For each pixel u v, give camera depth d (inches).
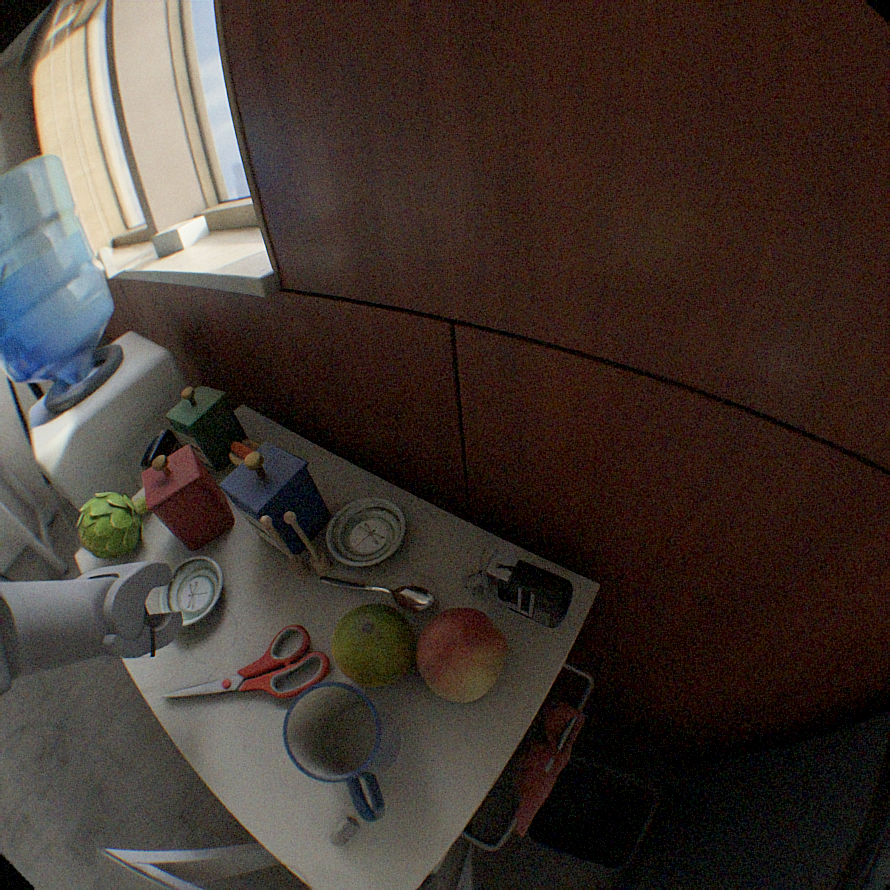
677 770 27.31
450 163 8.82
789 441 8.36
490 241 9.90
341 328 16.07
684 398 9.65
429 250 11.15
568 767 30.70
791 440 8.31
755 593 12.25
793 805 10.68
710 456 10.22
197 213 30.01
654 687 22.45
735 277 6.96
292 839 9.12
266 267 16.58
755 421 8.71
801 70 3.14
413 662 14.09
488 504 18.68
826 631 10.91
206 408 19.98
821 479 8.26
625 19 4.36
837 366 6.48
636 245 7.87
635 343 9.54
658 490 12.21
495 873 25.72
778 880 6.97
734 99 4.49
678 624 16.34
